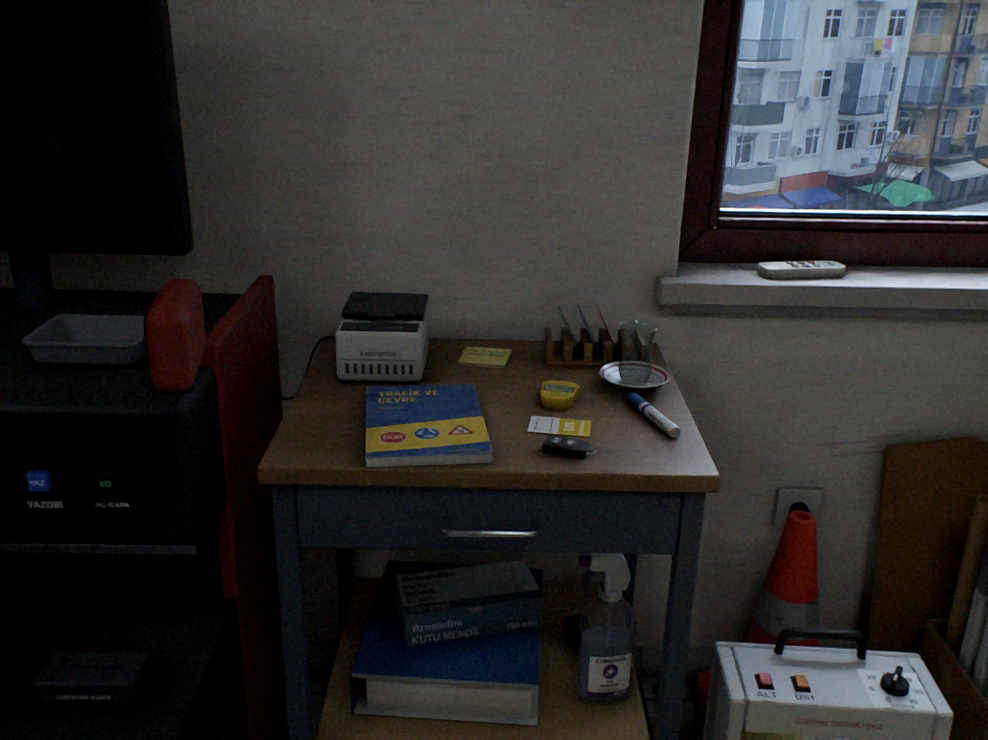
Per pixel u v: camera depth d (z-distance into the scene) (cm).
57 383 117.5
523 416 133.3
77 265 162.1
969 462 173.5
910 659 139.1
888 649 180.8
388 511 121.0
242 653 141.1
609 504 120.7
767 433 174.2
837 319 166.1
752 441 174.8
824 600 187.8
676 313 165.6
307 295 164.2
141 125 129.6
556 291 164.0
